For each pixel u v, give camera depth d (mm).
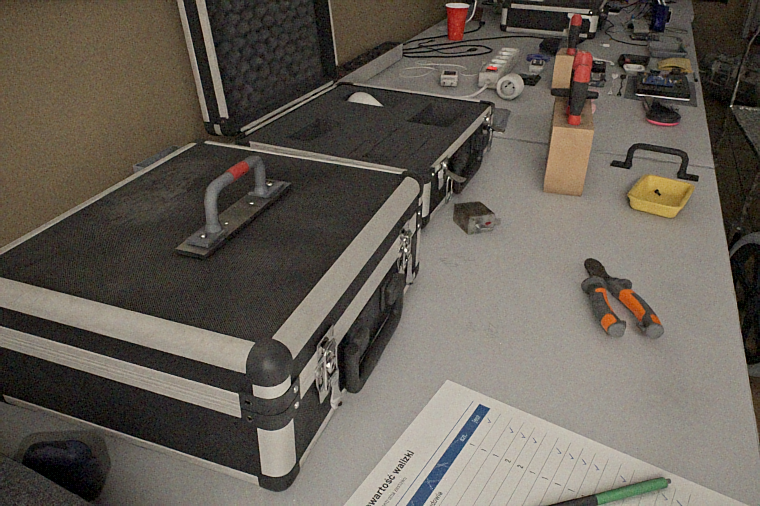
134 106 1067
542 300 810
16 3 829
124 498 541
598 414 636
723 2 7789
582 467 577
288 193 722
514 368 695
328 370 559
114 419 573
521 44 2120
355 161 948
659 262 897
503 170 1178
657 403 651
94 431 606
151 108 1106
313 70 1290
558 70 1609
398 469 572
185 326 502
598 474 571
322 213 680
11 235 892
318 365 549
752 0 5803
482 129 1158
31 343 560
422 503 541
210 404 513
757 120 2623
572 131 1034
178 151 825
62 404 592
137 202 696
